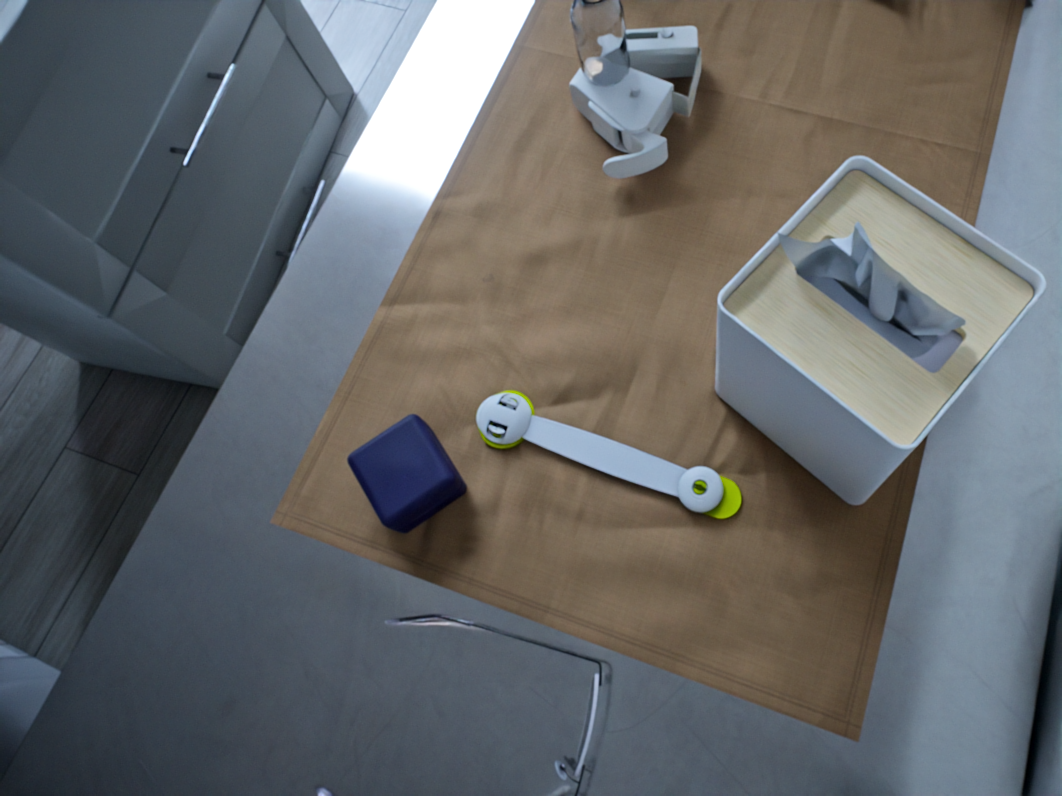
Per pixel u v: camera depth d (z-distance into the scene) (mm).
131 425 1688
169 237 1458
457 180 688
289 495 592
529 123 706
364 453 560
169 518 592
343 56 2035
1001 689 514
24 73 1136
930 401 441
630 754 514
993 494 561
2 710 1327
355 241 672
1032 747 515
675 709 522
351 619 556
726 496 569
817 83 703
